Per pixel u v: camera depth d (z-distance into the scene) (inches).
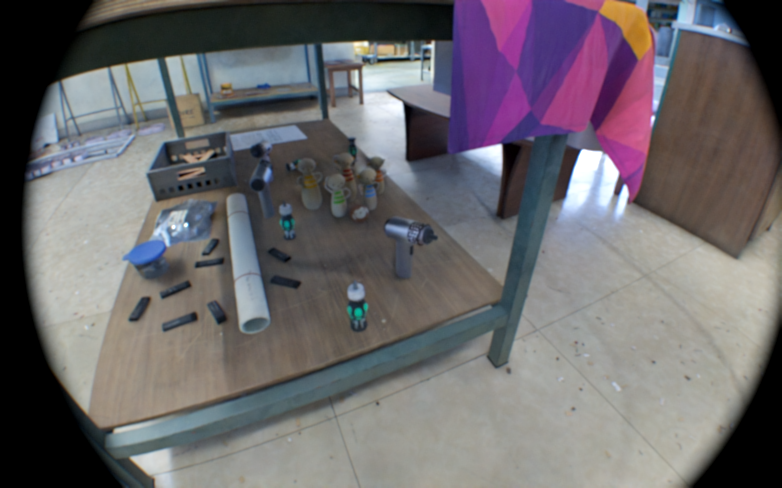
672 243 52.33
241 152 62.79
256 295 27.96
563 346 35.50
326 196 47.16
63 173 78.14
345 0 12.08
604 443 26.34
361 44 274.63
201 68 103.87
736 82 42.36
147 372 22.65
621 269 46.70
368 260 34.77
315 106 133.05
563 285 43.93
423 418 28.92
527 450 26.30
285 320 27.72
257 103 137.12
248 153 62.26
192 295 29.87
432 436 27.53
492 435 27.52
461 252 36.10
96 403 19.83
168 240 36.26
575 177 74.69
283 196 47.07
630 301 41.13
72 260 46.52
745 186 44.98
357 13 12.92
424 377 32.47
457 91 13.82
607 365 33.18
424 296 30.33
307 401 23.34
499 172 76.43
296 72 138.23
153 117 121.81
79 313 37.35
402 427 28.20
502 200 57.50
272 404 21.93
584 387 31.16
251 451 25.84
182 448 25.39
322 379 23.64
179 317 27.01
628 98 18.33
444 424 28.44
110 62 10.02
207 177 47.44
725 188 48.05
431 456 26.09
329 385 23.48
